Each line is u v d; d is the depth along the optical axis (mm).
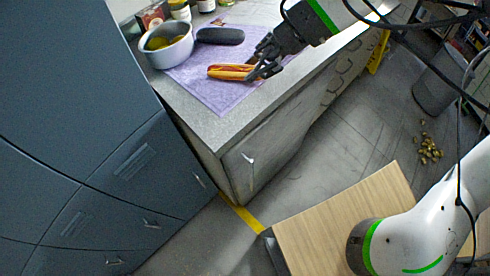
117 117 341
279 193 1275
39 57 141
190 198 932
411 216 240
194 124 430
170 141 535
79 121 270
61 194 308
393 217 301
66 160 284
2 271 146
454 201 196
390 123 1486
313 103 763
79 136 286
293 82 476
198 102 455
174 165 633
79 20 162
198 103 454
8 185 167
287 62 502
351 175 1308
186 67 504
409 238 211
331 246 402
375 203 437
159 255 1111
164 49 434
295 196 1263
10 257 184
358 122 1488
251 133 495
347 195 450
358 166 1334
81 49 196
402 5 1597
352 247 374
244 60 507
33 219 250
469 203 180
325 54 527
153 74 507
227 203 1255
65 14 137
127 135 394
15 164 174
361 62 1282
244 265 1094
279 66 368
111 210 501
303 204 1240
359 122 1488
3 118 124
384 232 286
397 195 441
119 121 352
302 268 386
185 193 849
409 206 425
